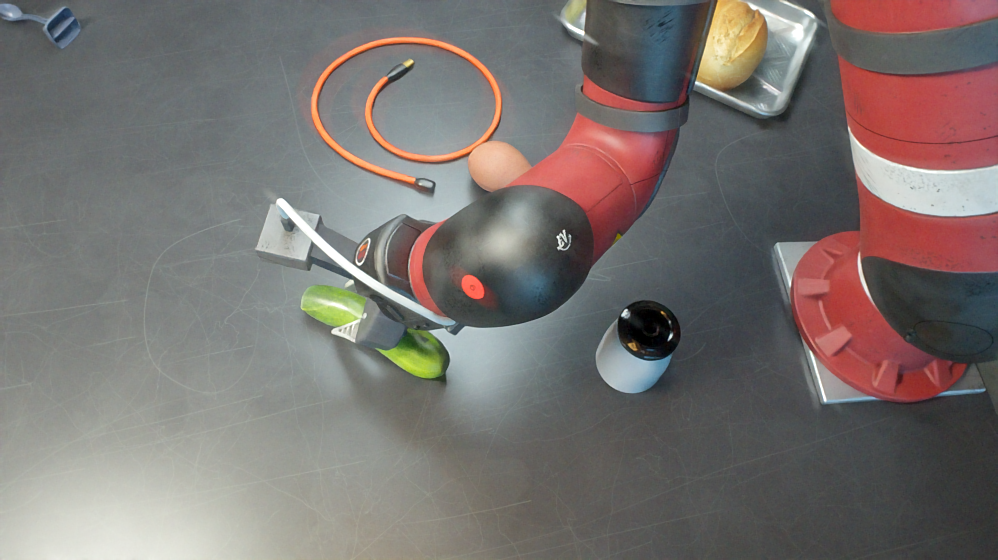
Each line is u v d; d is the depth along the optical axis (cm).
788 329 77.5
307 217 55.2
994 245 34.1
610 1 45.5
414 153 85.9
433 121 88.6
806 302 76.9
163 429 67.2
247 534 63.1
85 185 80.4
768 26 102.2
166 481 64.8
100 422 67.0
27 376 68.7
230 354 71.5
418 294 53.1
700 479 68.5
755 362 75.2
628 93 49.3
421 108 89.6
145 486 64.4
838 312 74.0
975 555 66.4
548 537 64.9
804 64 95.2
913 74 29.4
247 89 89.2
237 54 92.1
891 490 69.1
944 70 28.2
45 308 72.5
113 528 62.4
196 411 68.3
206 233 78.3
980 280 36.1
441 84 91.8
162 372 70.0
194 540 62.5
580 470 68.2
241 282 75.6
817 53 100.3
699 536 65.8
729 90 95.0
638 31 45.7
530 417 70.5
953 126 30.1
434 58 94.1
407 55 94.0
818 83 97.2
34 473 64.2
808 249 80.6
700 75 91.9
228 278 75.8
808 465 69.9
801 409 72.9
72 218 78.1
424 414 69.9
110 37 92.2
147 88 88.2
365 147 85.8
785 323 77.8
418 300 53.6
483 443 68.9
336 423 68.8
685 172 87.4
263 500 64.7
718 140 90.5
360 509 64.9
